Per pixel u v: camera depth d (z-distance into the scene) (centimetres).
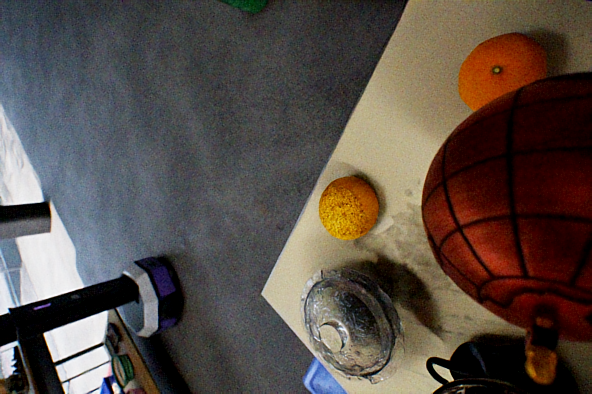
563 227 10.4
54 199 391.0
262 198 149.1
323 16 116.2
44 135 385.3
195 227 189.9
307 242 41.6
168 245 214.6
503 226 11.7
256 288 159.9
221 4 151.2
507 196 11.6
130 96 224.4
